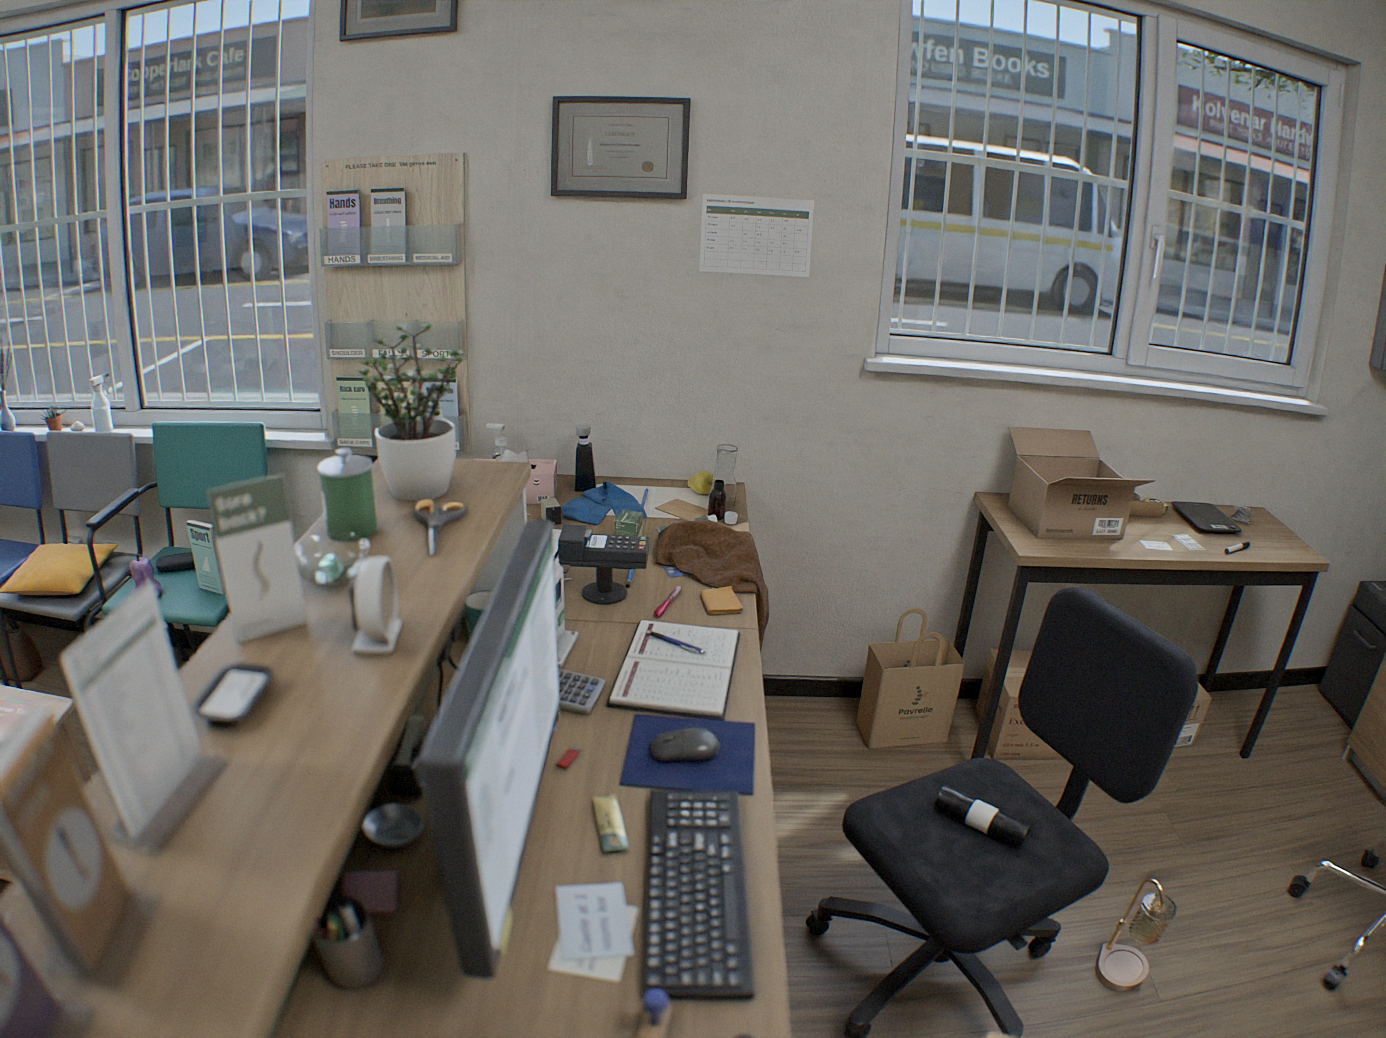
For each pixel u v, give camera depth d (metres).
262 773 0.807
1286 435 2.453
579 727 1.465
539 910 1.080
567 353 2.421
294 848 0.716
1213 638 2.755
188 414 2.573
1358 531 2.582
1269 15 1.929
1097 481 2.115
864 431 2.492
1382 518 2.560
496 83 2.131
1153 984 1.660
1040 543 2.214
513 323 2.390
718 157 2.205
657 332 2.394
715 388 2.453
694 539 2.118
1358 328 2.293
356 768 0.834
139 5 2.063
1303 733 2.542
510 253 2.313
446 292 2.344
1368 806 2.126
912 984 1.751
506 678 0.943
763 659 2.796
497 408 2.487
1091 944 1.813
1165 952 1.749
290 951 0.611
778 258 2.306
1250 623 2.732
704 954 1.004
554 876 1.142
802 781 2.439
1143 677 1.479
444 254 2.259
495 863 0.887
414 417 1.442
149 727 0.719
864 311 2.358
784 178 2.223
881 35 2.061
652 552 2.107
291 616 1.070
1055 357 2.454
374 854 1.145
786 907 1.987
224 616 2.194
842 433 2.496
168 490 2.460
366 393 2.433
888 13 2.036
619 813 1.261
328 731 0.884
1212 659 2.735
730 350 2.410
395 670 1.004
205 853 0.688
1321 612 2.716
